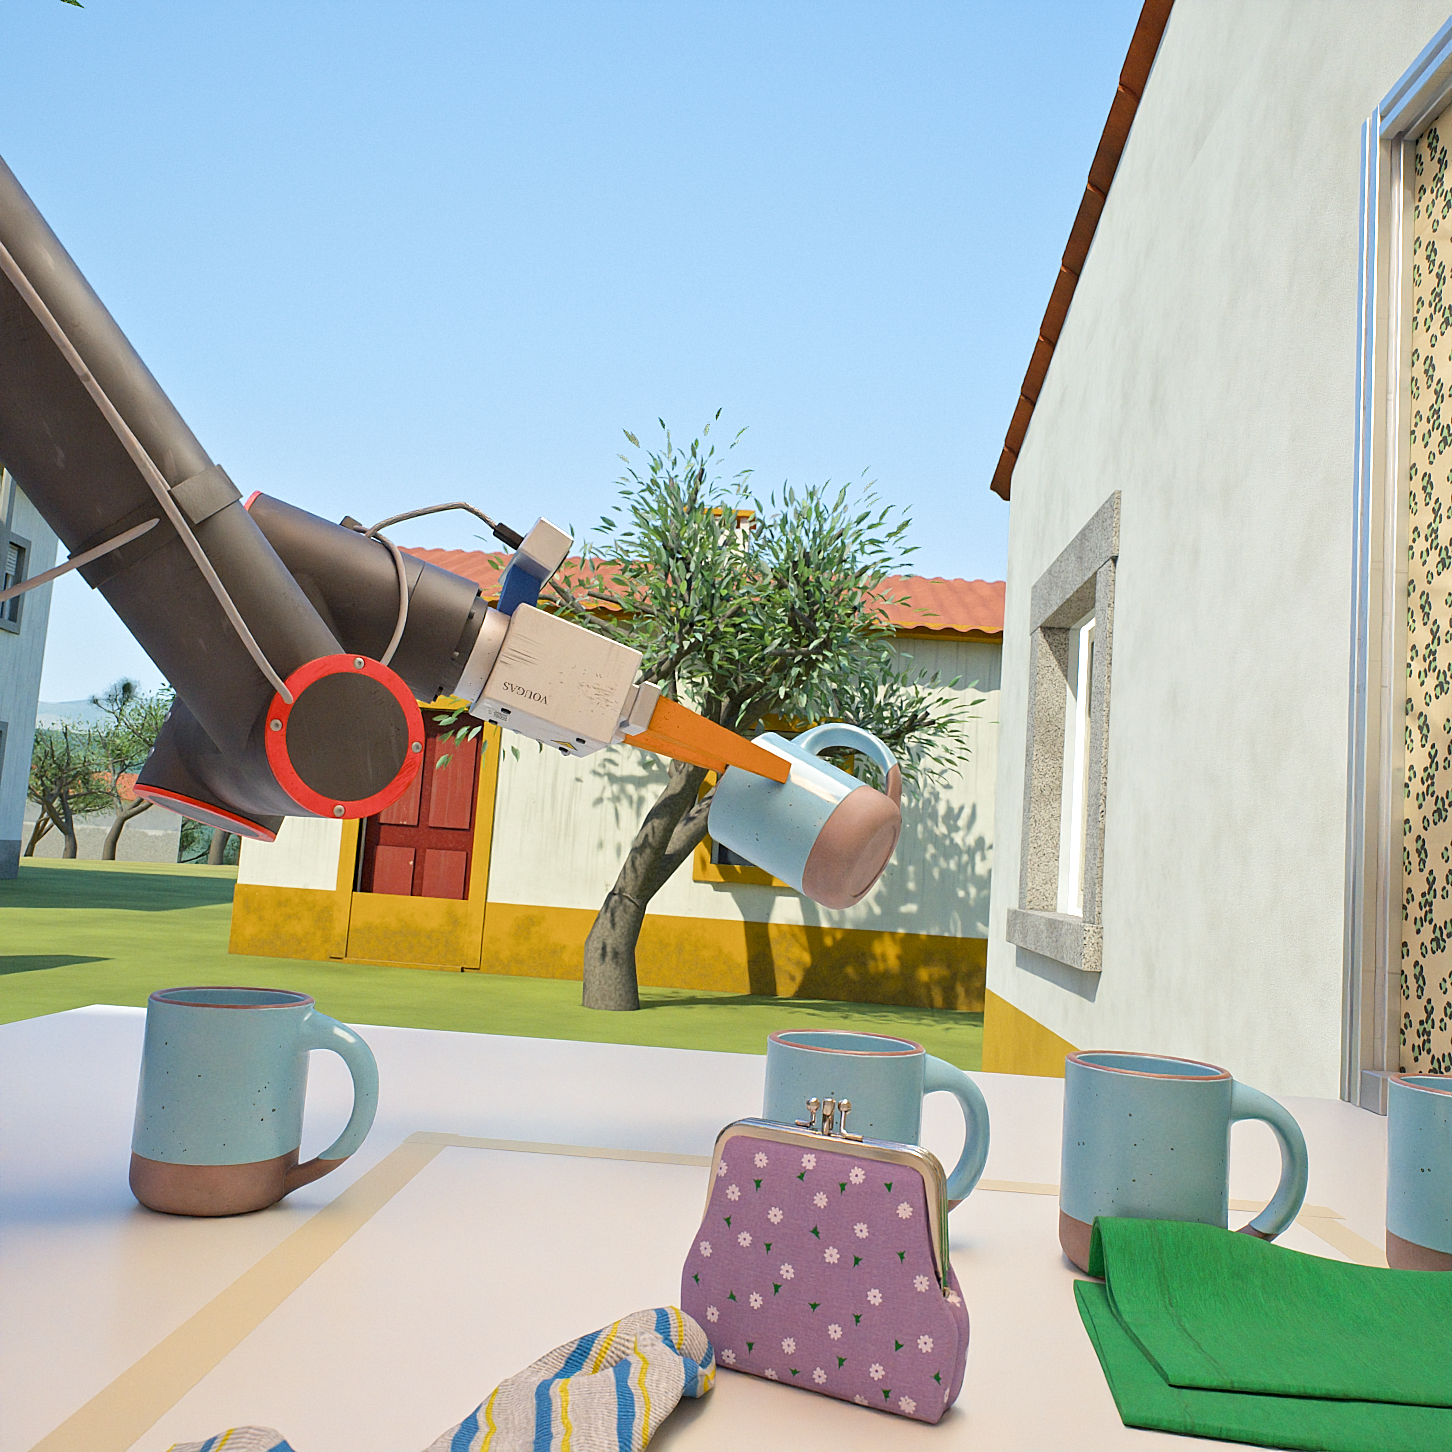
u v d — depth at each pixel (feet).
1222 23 10.034
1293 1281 1.950
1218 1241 1.973
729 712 29.637
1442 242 4.122
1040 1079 4.131
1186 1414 1.545
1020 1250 2.225
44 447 1.789
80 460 1.800
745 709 29.054
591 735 2.474
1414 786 4.067
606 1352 1.495
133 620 1.915
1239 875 8.396
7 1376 1.454
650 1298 1.856
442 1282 1.861
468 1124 2.898
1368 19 7.207
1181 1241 1.960
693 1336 1.550
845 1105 1.627
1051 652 16.025
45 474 1.808
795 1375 1.565
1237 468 8.972
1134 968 10.803
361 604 2.367
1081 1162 2.118
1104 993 11.771
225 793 2.149
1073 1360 1.732
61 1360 1.506
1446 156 4.134
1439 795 3.911
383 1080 3.340
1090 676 15.766
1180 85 11.176
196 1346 1.572
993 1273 2.086
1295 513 7.825
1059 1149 3.080
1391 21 6.899
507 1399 1.397
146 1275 1.804
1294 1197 2.117
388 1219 2.145
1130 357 12.373
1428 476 4.111
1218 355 9.580
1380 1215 2.655
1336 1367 1.699
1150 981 10.300
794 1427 1.467
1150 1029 10.212
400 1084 3.303
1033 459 17.673
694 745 2.563
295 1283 1.812
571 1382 1.399
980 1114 2.207
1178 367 10.653
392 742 2.051
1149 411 11.513
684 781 29.128
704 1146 2.846
